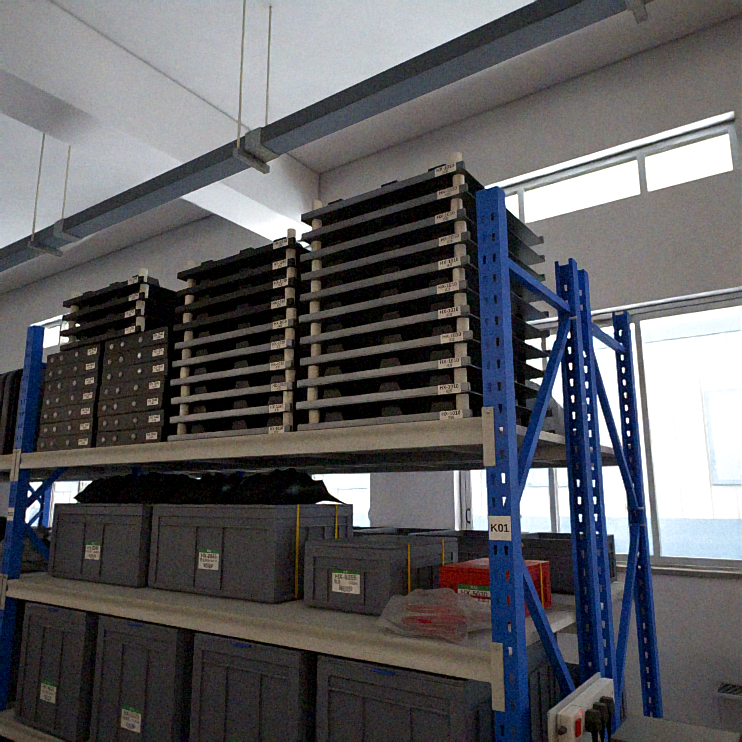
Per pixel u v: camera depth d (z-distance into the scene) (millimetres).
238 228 6401
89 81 3962
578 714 1220
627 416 2425
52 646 2213
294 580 1956
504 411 1364
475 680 1372
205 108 4756
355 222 1714
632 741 1133
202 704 1752
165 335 2159
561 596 2018
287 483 2018
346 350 1737
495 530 1332
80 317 2498
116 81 4127
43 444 2488
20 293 8946
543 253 4434
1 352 8993
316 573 1820
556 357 1735
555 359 1730
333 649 1520
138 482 2443
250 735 1637
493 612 1306
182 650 1859
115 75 4126
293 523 1981
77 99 3878
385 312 1677
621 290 4079
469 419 1409
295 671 1579
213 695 1734
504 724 1257
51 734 2139
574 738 1188
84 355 2439
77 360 2462
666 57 4152
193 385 2060
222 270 2062
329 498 2191
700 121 3969
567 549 2080
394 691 1419
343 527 2188
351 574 1749
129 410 2204
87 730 2088
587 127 4394
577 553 1800
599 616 1731
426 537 2015
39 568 2710
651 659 2245
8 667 2413
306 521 2033
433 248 1564
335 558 1790
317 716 1517
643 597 2292
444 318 1512
